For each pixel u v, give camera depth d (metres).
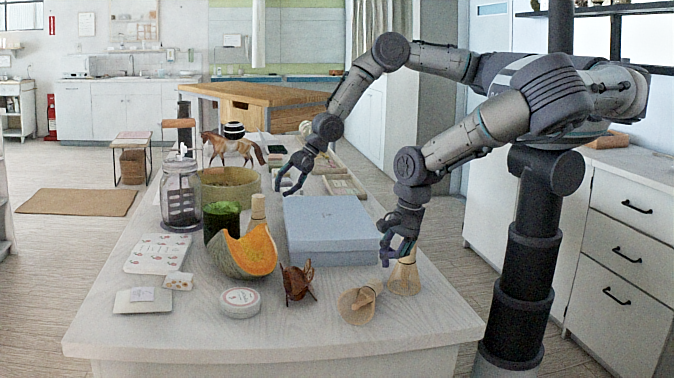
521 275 0.754
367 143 4.753
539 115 0.447
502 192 2.092
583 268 1.441
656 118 1.470
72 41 5.616
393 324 0.638
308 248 0.837
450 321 0.629
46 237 2.681
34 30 5.650
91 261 2.402
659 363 1.001
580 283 1.445
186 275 0.773
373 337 0.609
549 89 0.440
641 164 1.303
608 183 1.356
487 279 2.095
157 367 0.616
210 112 5.754
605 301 1.293
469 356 1.513
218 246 0.784
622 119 0.539
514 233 0.775
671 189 1.049
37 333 1.683
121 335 0.616
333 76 5.442
